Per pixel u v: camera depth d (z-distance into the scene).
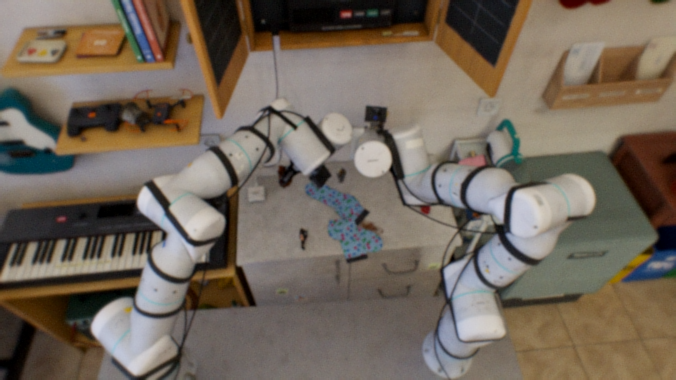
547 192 0.866
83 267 1.528
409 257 1.658
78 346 2.058
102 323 1.103
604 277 1.922
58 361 2.099
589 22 1.399
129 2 0.999
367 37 1.273
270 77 1.434
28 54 1.135
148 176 1.761
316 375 1.425
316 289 1.800
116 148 1.322
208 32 0.951
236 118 1.561
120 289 1.912
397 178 1.183
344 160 1.811
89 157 1.641
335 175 1.762
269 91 1.480
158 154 1.666
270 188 1.721
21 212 1.641
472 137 1.782
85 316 1.842
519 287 1.956
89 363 2.094
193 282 2.199
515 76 1.545
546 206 0.845
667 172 1.731
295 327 1.517
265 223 1.625
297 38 1.268
